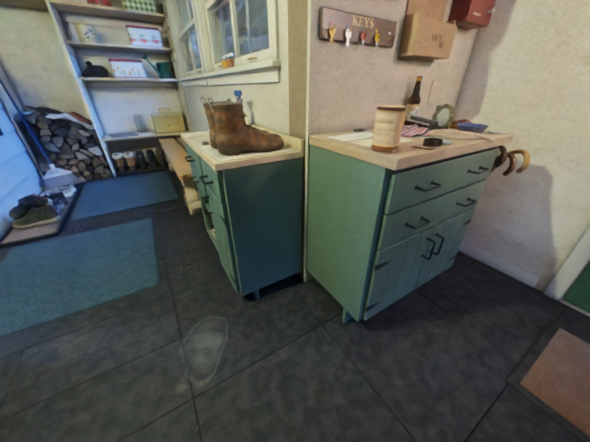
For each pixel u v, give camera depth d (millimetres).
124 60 2815
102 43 2618
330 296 1345
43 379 959
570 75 1091
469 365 1010
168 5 2688
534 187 1293
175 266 1570
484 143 936
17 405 880
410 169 790
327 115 1039
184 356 1044
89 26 2559
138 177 3119
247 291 1260
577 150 1130
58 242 1801
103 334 1135
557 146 1182
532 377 963
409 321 1201
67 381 953
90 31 2575
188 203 2138
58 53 2742
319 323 1190
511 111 1295
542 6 1110
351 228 951
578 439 797
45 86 2792
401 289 1151
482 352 1060
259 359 1031
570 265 1239
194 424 831
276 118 1225
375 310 1091
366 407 876
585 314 1240
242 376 970
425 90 1306
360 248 935
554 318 1218
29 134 2605
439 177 898
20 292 1360
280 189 1103
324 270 1220
